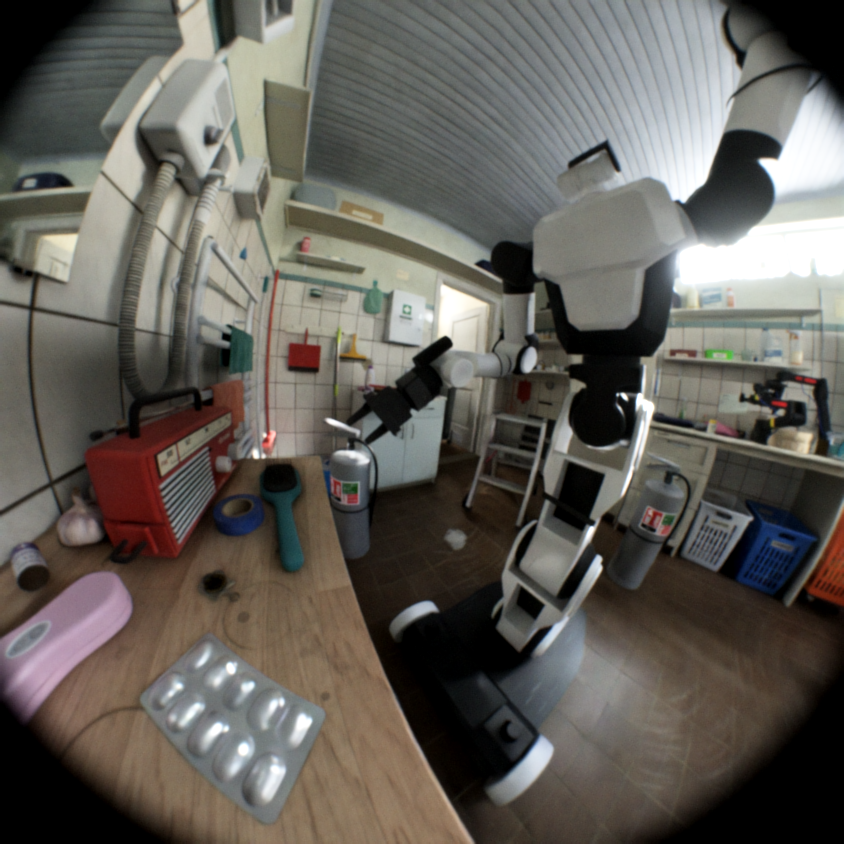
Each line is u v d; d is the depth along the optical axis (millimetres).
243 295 749
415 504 1518
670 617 385
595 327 279
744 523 402
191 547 130
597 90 355
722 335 743
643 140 480
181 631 60
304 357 1461
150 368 255
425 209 1686
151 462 104
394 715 54
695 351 868
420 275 1896
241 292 718
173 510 122
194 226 239
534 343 535
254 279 855
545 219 299
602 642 415
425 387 433
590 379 317
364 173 1246
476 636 460
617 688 234
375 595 732
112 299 143
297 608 115
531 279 448
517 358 541
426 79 520
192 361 333
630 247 191
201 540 143
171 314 301
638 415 268
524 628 359
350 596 137
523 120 672
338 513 899
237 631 80
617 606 547
